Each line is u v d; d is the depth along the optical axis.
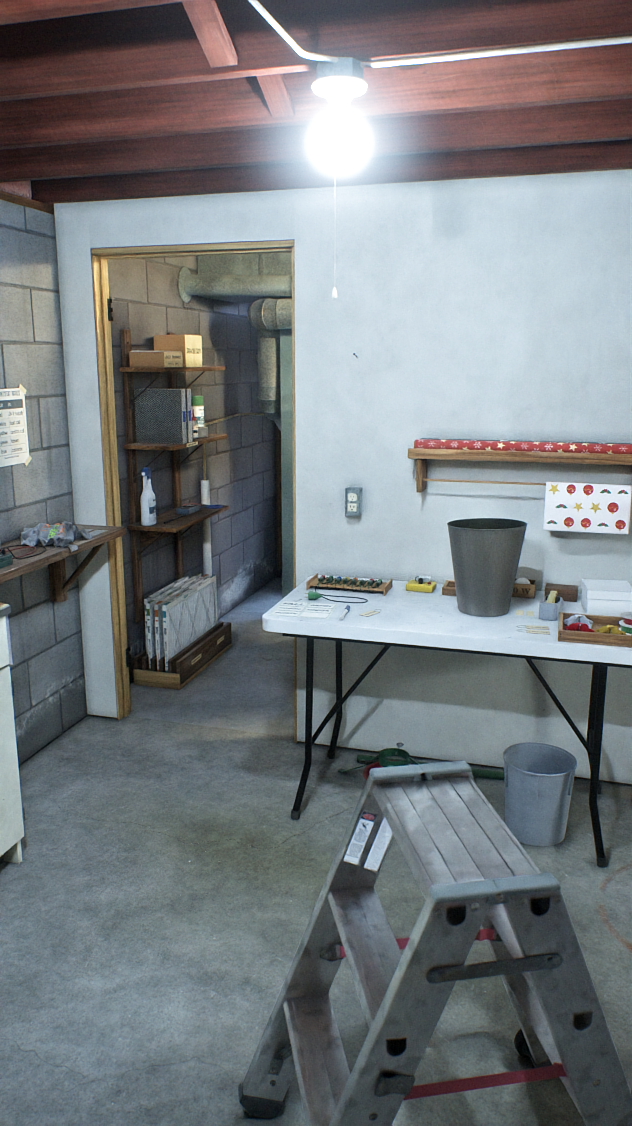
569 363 2.935
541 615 2.768
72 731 3.685
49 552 3.014
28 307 3.233
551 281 2.894
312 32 1.764
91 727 3.725
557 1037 1.384
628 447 2.842
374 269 3.051
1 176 2.906
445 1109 1.823
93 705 3.817
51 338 3.389
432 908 1.289
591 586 2.822
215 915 2.461
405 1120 1.796
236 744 3.559
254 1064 1.772
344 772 3.316
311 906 2.501
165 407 3.984
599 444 2.874
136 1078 1.902
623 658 2.482
